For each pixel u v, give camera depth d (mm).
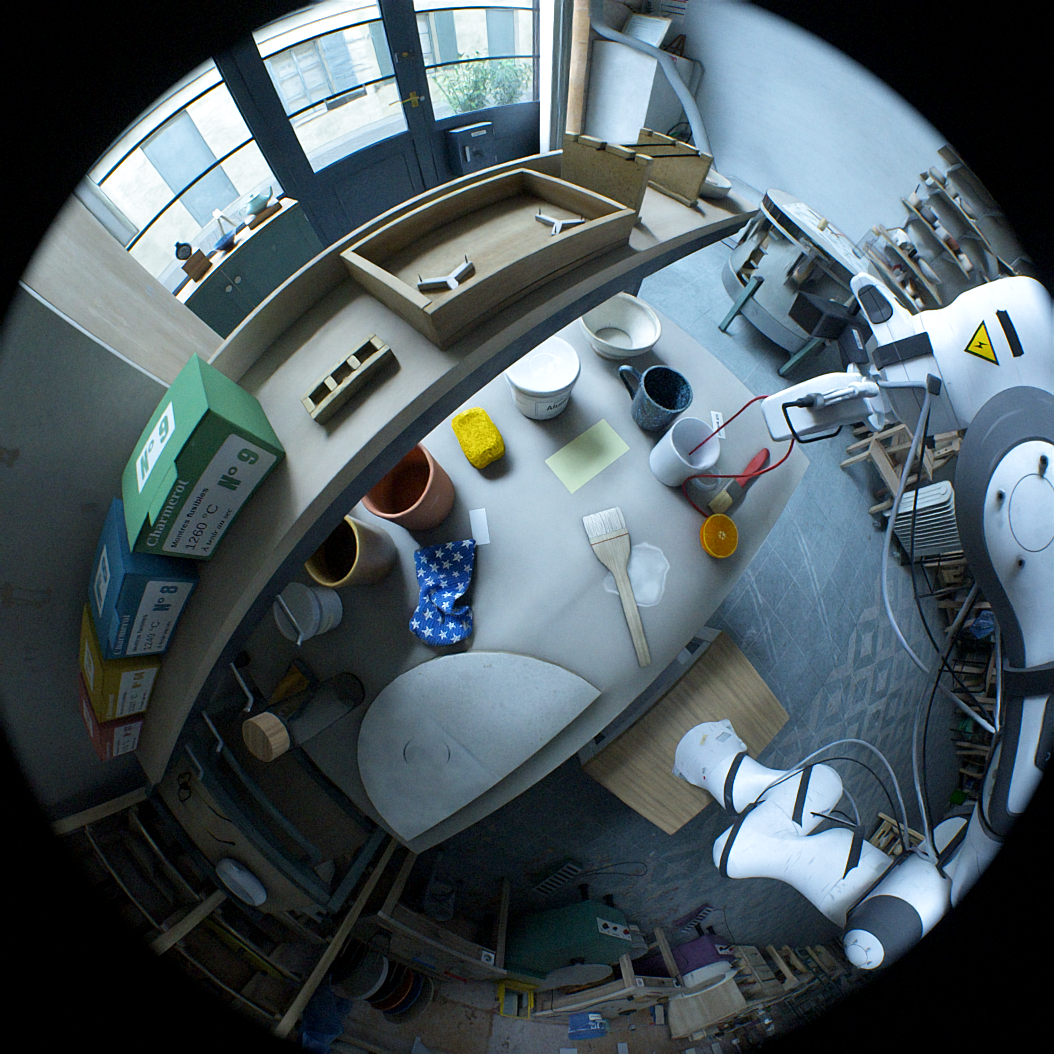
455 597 449
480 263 182
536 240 186
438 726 434
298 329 186
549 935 686
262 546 161
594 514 492
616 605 478
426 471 503
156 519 91
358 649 467
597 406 525
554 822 1103
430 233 190
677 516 497
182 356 180
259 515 164
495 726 435
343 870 633
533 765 439
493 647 469
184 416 99
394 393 174
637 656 459
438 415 213
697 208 215
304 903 224
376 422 171
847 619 1221
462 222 192
